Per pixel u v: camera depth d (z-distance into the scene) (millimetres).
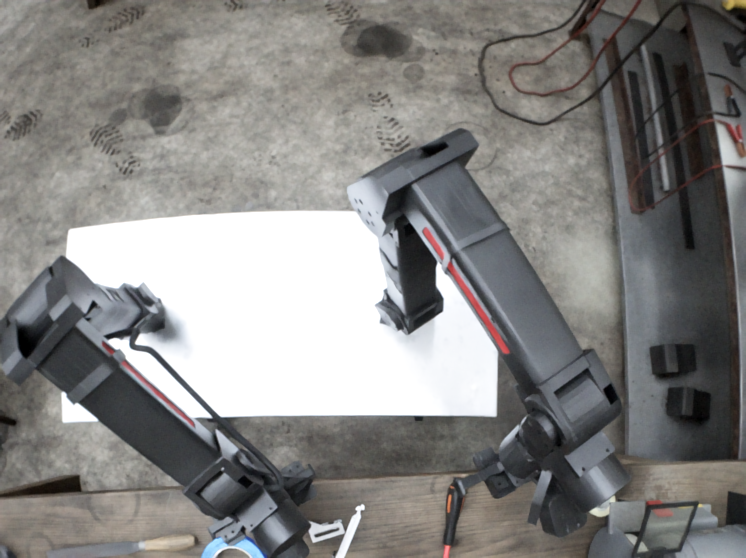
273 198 1526
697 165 1503
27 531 754
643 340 1589
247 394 750
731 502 841
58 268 337
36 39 1238
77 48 1287
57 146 1363
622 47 1399
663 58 1422
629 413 1622
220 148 1466
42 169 1370
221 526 644
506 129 1580
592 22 1369
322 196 1547
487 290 350
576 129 1609
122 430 395
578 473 433
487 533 862
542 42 1527
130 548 773
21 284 1438
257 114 1460
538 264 1680
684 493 904
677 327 1598
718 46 892
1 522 743
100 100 1355
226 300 722
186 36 1354
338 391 768
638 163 1447
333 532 821
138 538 785
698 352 1623
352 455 1705
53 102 1321
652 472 887
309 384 761
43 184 1383
